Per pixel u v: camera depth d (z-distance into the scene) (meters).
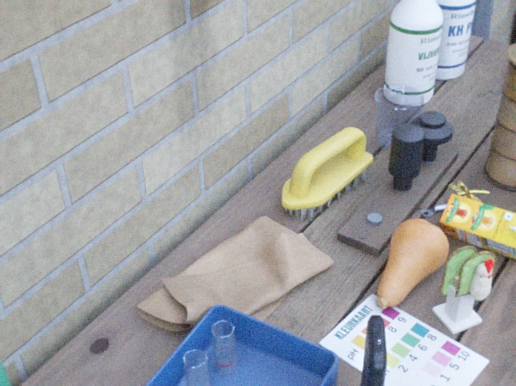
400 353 0.790
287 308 0.849
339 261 0.908
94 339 0.820
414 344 0.800
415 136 0.927
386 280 0.835
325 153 0.950
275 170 1.063
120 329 0.830
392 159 0.955
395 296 0.827
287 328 0.825
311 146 1.109
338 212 0.983
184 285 0.846
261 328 0.771
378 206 0.969
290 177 1.048
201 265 0.888
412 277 0.838
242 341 0.801
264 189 1.028
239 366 0.779
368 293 0.864
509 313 0.833
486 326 0.819
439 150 1.067
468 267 0.769
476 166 1.057
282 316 0.839
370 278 0.884
